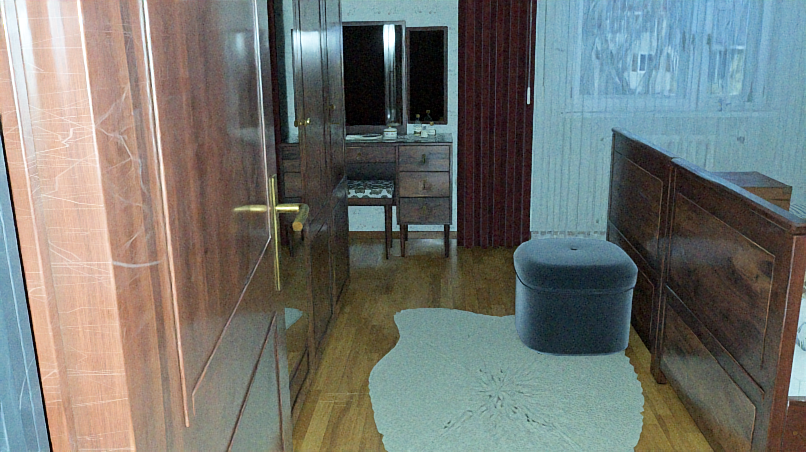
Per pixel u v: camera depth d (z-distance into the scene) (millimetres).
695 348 2401
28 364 441
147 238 558
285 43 2188
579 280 2929
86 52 446
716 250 2217
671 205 2663
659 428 2516
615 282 2936
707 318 2303
